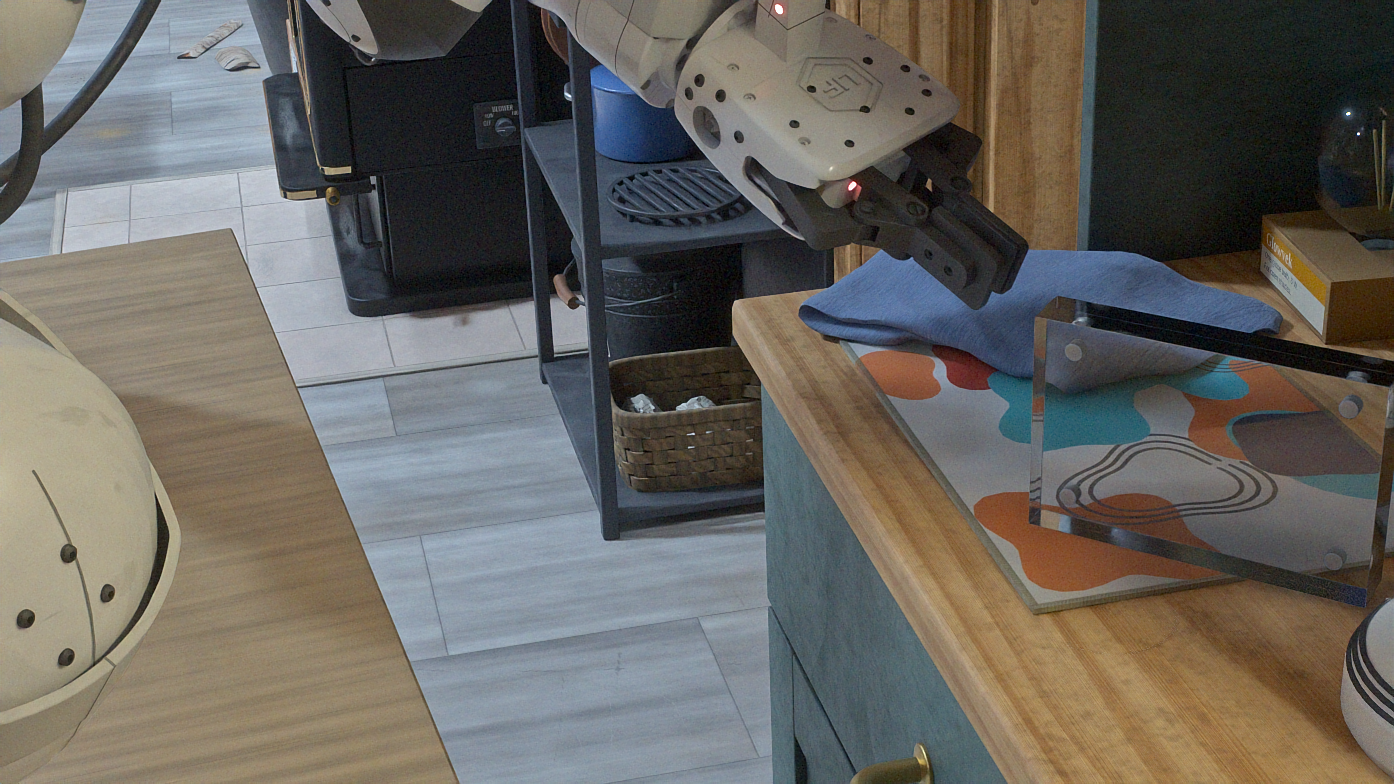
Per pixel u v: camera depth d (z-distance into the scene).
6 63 0.484
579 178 2.589
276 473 1.184
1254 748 0.813
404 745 0.945
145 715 0.974
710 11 1.001
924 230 0.959
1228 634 0.886
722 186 2.772
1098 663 0.870
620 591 2.690
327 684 0.991
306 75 3.351
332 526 1.127
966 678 0.872
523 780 2.338
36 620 0.404
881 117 0.972
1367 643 0.814
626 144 2.903
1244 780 0.796
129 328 1.375
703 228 2.686
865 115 0.971
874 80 0.989
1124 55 1.184
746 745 2.381
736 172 0.983
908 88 0.991
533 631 2.613
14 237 3.901
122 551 0.424
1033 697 0.850
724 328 3.045
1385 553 0.933
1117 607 0.908
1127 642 0.883
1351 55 1.216
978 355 1.109
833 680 1.157
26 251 3.835
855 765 1.134
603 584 2.707
